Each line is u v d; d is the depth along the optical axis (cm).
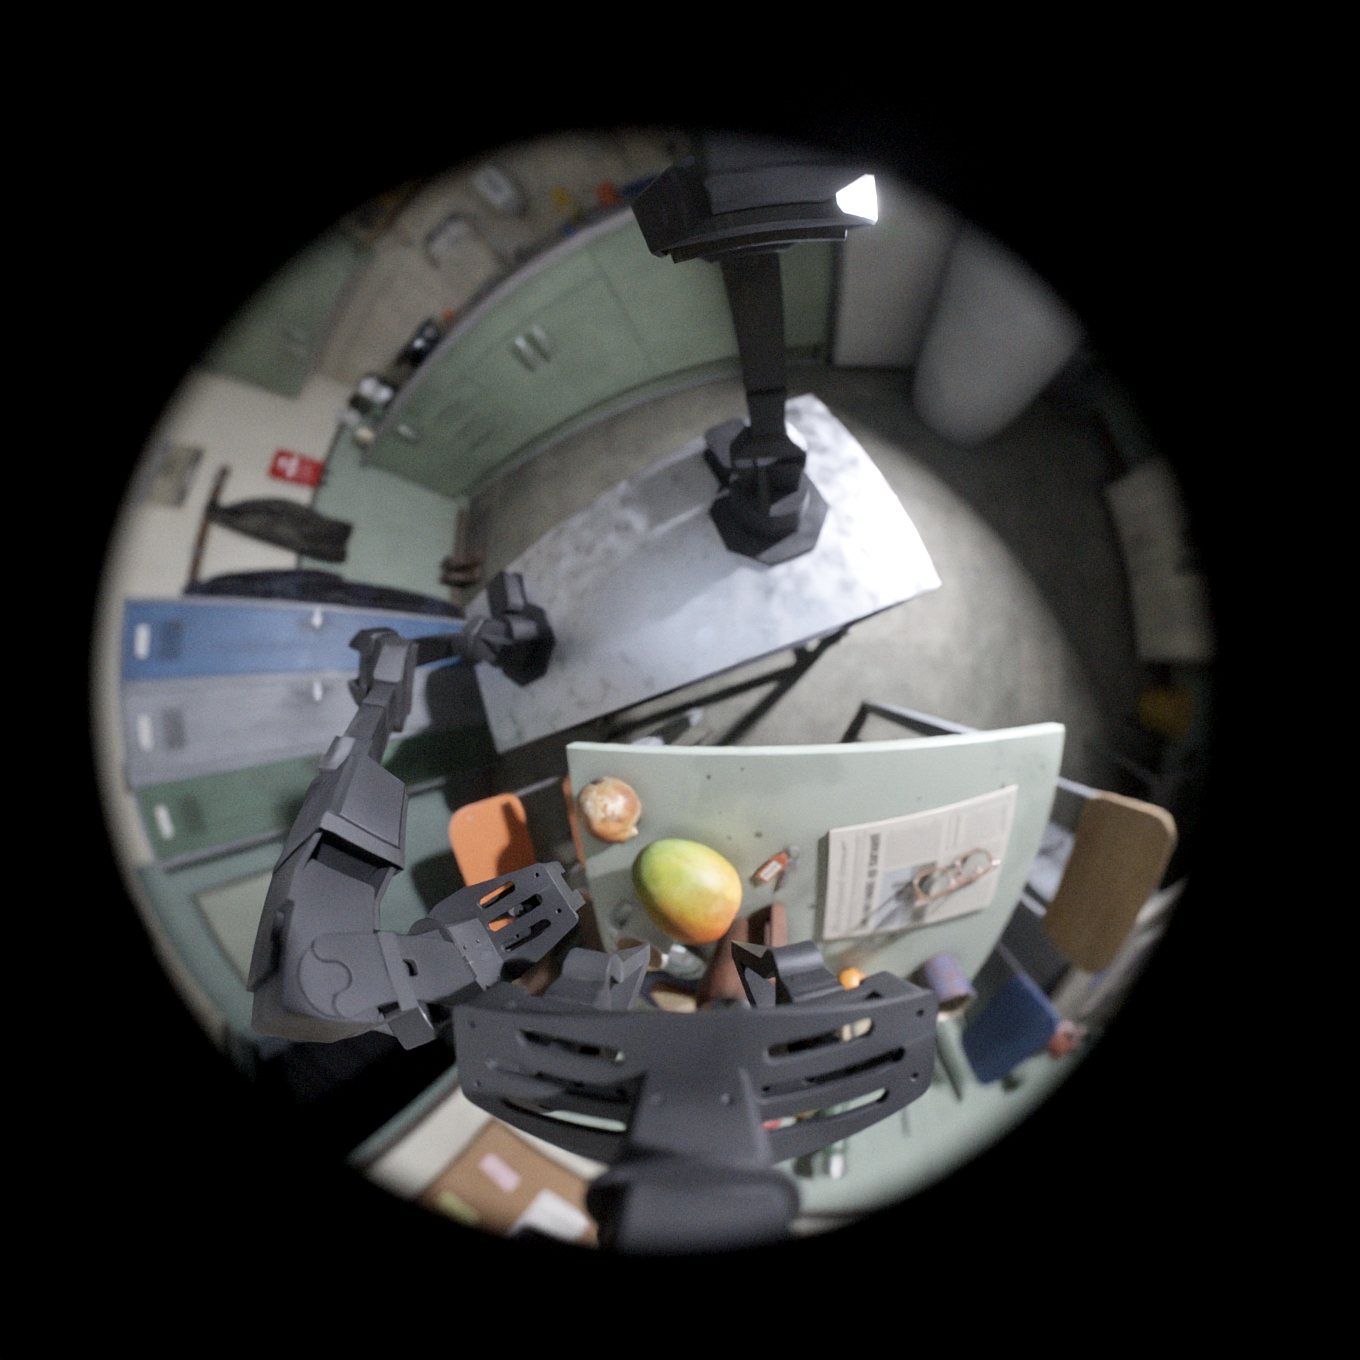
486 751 146.2
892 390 59.5
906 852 23.6
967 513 58.4
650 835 37.6
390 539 114.8
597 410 110.7
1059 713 44.9
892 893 24.0
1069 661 41.2
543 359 69.0
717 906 24.2
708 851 29.7
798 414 35.1
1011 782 17.6
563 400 95.6
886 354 48.3
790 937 30.0
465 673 136.0
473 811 53.2
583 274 33.4
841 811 27.6
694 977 34.0
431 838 117.6
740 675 101.9
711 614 45.7
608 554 52.5
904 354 44.0
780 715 97.1
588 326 56.7
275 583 53.3
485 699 70.5
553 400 94.3
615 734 124.3
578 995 6.1
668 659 49.2
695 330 61.2
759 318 9.2
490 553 154.1
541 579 59.7
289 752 50.5
